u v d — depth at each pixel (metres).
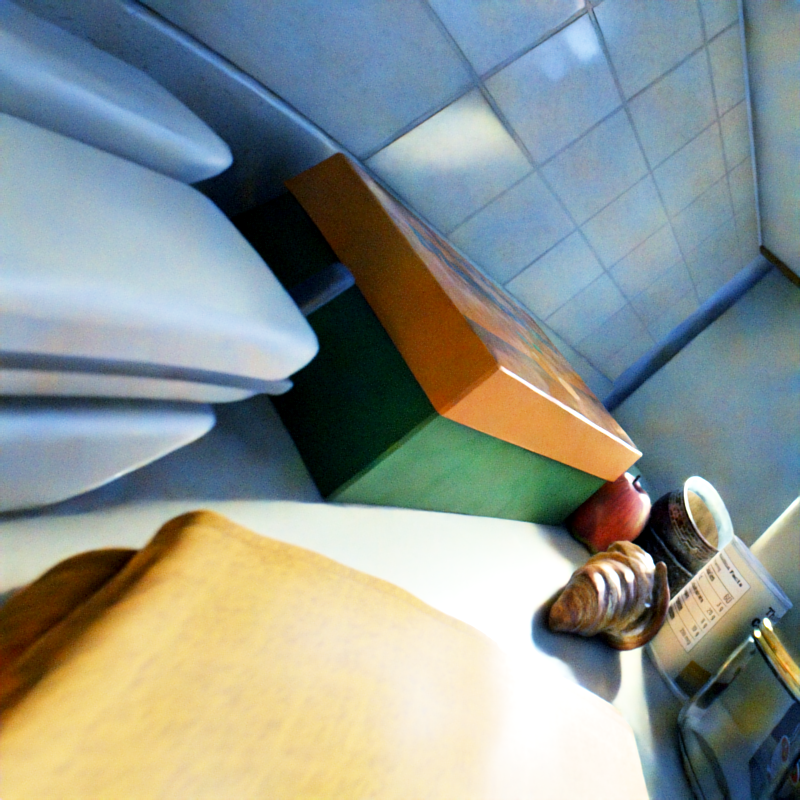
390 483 0.278
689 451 0.973
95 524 0.200
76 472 0.184
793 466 0.947
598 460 0.443
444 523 0.325
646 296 0.861
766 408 0.992
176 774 0.159
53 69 0.212
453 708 0.213
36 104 0.212
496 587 0.322
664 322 0.974
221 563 0.187
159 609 0.170
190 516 0.192
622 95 0.547
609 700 0.340
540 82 0.472
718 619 0.449
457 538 0.325
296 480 0.253
